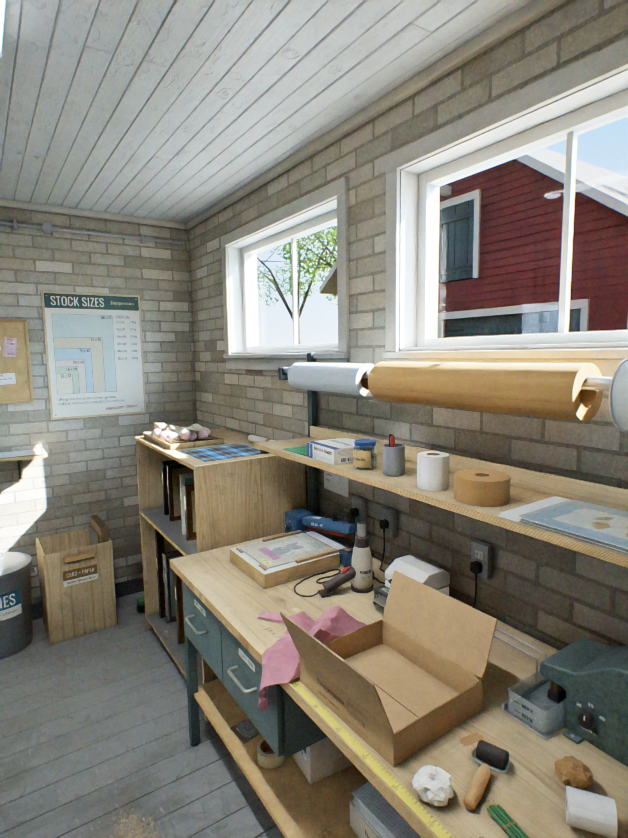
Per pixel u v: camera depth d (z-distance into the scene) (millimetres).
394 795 1042
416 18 1499
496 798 1027
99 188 2965
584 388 1228
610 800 950
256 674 1626
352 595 1893
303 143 2372
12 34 1542
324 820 1667
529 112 1487
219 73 1772
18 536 3376
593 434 1405
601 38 1309
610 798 957
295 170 2541
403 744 1118
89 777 2167
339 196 2234
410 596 1508
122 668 2917
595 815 933
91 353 3510
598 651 1270
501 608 1709
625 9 1258
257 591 1936
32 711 2575
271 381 2922
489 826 967
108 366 3579
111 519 3696
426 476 1528
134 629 3330
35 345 3327
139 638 3224
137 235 3613
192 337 3903
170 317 3796
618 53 1260
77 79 1796
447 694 1334
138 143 2344
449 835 949
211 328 3594
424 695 1331
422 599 1473
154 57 1673
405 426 2026
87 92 1886
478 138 1655
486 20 1509
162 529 2875
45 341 3350
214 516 2399
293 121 2141
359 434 2278
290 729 1542
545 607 1571
